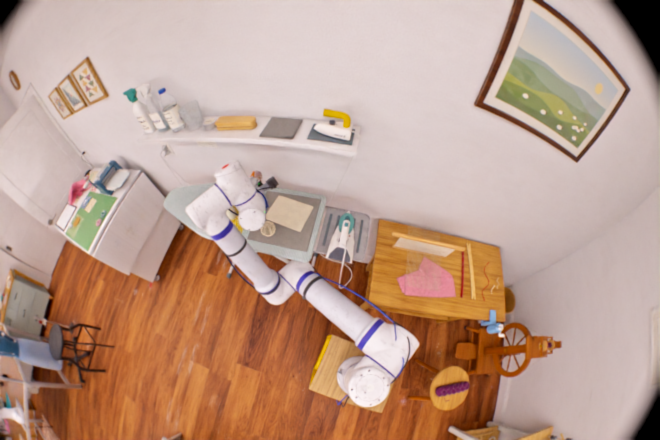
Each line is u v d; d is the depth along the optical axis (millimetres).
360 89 608
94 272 1807
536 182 630
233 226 743
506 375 954
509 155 601
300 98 690
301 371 1448
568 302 814
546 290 1082
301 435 1188
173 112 697
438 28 350
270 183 873
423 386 1333
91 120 875
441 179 848
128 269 1306
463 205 938
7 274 827
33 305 1151
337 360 915
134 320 1581
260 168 1102
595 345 444
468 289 993
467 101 510
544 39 195
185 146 1043
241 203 717
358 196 1120
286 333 1594
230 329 1601
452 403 913
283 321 1640
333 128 663
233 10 402
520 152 564
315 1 369
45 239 1602
